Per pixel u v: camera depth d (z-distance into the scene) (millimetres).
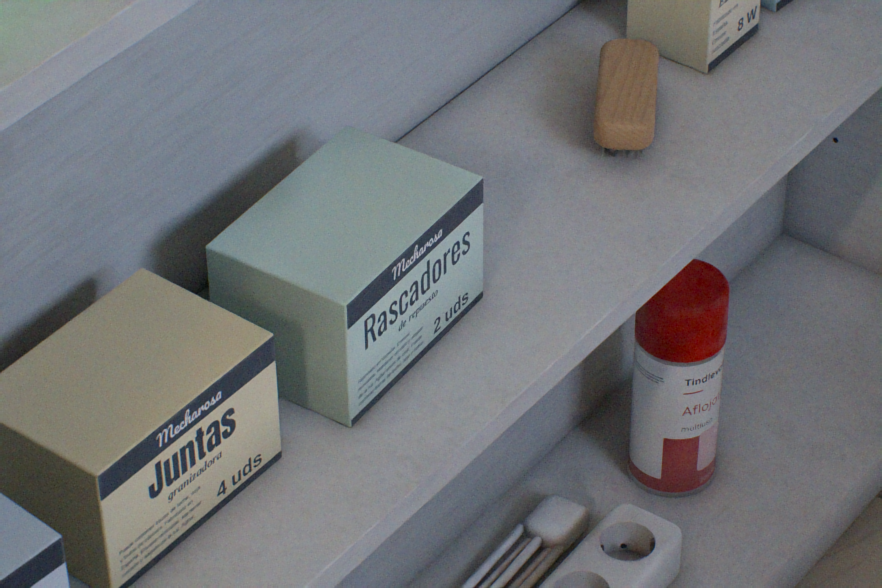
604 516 1831
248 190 1426
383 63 1489
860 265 2054
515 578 1783
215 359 1247
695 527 1822
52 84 925
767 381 1945
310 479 1303
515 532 1799
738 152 1523
